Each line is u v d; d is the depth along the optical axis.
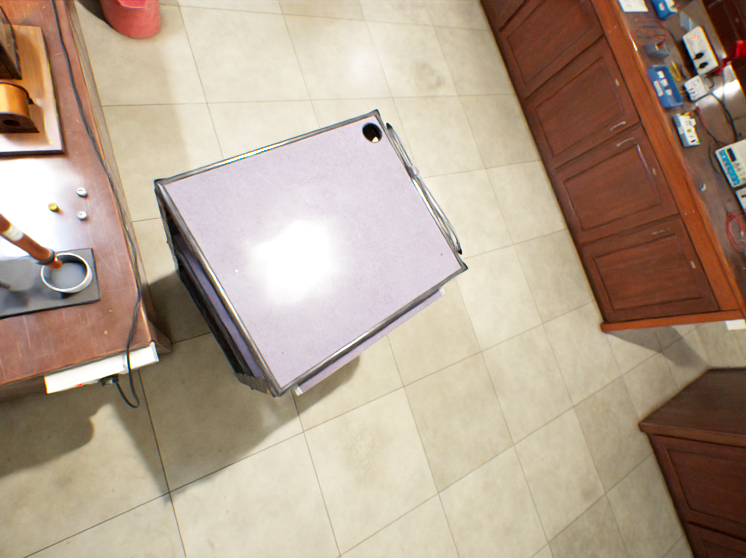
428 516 2.021
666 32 2.524
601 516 2.500
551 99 2.828
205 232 0.877
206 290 1.206
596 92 2.547
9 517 1.378
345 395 1.988
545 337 2.661
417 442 2.092
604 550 2.447
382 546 1.890
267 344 0.877
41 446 1.458
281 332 0.897
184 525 1.583
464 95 2.889
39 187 0.893
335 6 2.567
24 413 1.459
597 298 2.950
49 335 0.838
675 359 3.212
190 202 0.879
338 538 1.815
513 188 2.876
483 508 2.164
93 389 1.563
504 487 2.251
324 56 2.434
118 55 1.910
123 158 1.810
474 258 2.561
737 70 3.681
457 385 2.280
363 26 2.629
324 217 1.010
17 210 0.866
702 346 3.417
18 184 0.878
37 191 0.890
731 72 2.835
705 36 2.496
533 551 2.232
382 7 2.746
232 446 1.722
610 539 2.487
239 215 0.919
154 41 2.002
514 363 2.496
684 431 2.568
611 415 2.751
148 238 1.776
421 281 1.090
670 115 2.286
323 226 1.003
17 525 1.382
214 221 0.891
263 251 0.923
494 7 3.063
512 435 2.359
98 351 0.868
